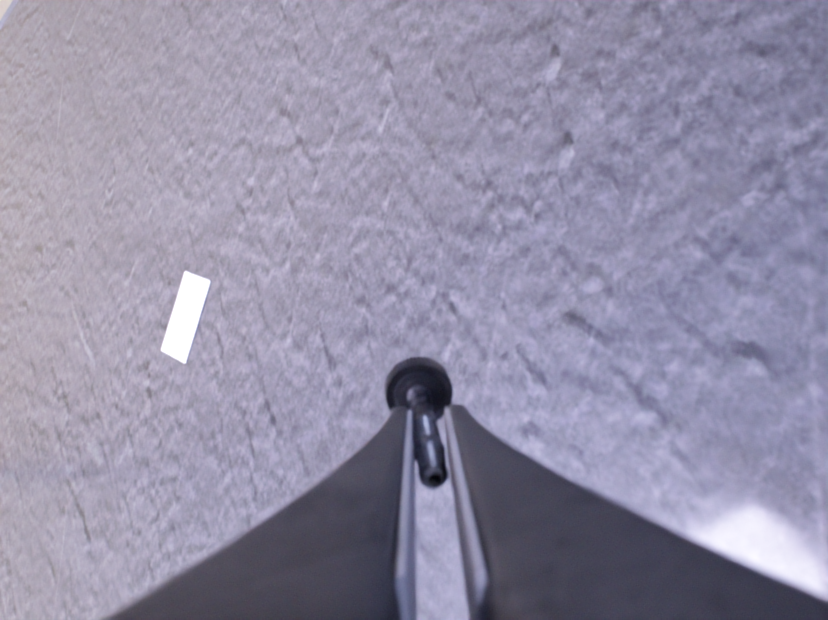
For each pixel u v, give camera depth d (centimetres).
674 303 24.9
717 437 23.2
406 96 35.2
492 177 31.0
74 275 54.3
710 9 26.1
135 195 50.6
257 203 41.3
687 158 25.6
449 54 33.9
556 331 27.6
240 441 38.3
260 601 6.9
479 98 32.3
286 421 36.3
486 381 29.2
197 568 7.8
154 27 53.5
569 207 28.3
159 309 45.8
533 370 28.0
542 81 30.2
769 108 24.1
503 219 30.2
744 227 23.9
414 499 12.8
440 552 29.1
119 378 47.4
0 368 59.6
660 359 24.9
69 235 56.1
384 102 36.2
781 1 24.5
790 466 21.8
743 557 22.1
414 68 35.3
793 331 22.4
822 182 22.7
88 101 58.5
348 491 10.1
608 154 27.6
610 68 28.3
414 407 16.1
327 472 33.9
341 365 34.6
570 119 29.0
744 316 23.4
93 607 44.3
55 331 54.5
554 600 6.5
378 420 32.5
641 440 24.8
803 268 22.6
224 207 43.4
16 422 55.8
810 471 21.4
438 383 17.1
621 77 27.9
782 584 6.5
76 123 59.1
